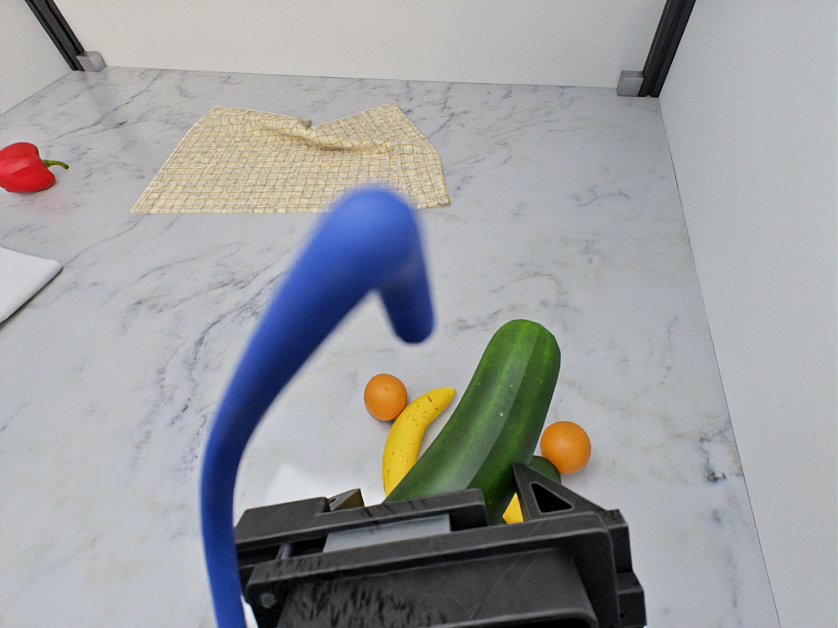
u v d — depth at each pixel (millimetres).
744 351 456
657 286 583
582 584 112
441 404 469
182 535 426
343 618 112
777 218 433
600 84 927
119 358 564
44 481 469
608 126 835
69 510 448
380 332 564
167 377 541
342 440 476
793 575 349
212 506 66
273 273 643
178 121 952
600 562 120
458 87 973
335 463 460
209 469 58
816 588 326
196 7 990
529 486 175
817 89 404
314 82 1033
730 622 360
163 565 411
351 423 487
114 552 421
